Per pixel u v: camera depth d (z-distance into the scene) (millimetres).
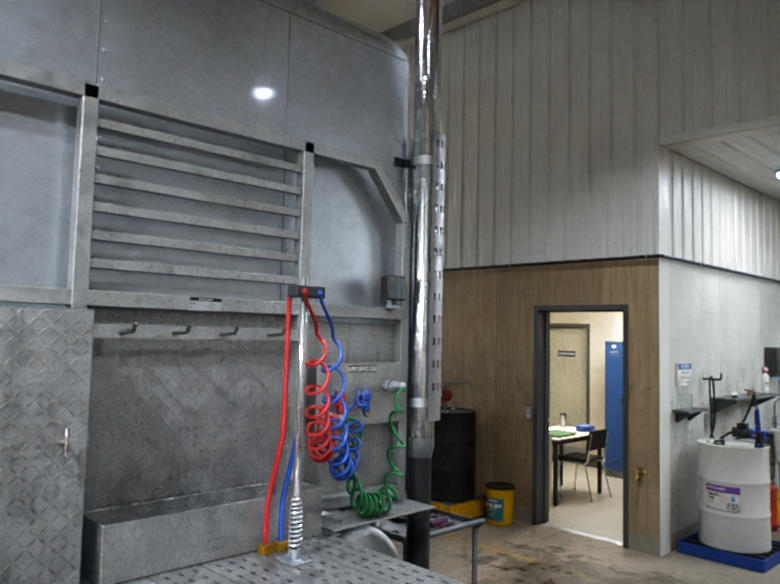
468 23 7908
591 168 6641
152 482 2297
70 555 1878
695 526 6419
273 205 2633
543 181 7026
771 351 7855
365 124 3108
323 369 2397
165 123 2432
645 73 6309
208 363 2457
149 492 2288
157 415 2317
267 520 2274
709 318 6824
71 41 2215
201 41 2543
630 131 6356
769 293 8115
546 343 6989
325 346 2337
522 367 7032
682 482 6252
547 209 6949
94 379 2176
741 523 5773
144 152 2374
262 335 2557
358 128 3077
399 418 3045
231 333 2374
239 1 2664
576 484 8725
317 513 2479
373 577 2076
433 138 3200
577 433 8066
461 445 6905
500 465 7145
